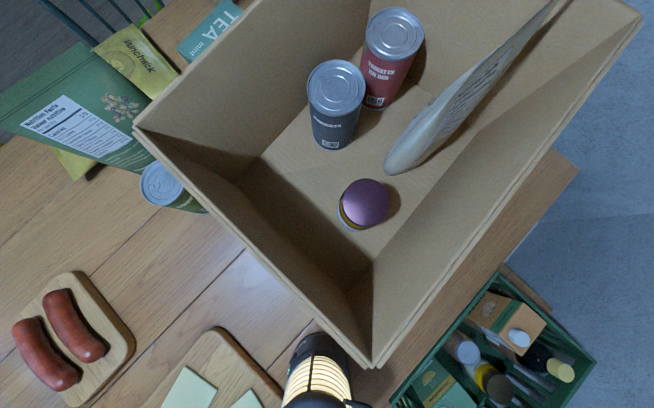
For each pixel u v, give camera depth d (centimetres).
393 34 28.7
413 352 33.2
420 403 57.7
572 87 19.2
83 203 38.8
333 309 19.1
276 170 38.0
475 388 57.8
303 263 26.7
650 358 43.3
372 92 34.6
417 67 36.6
